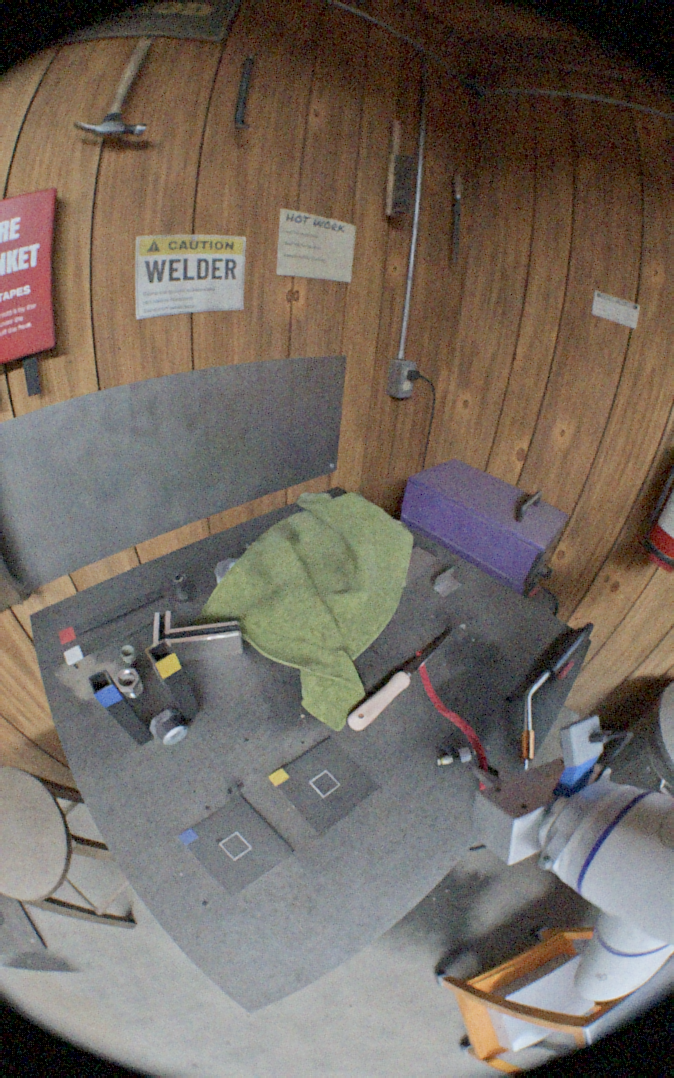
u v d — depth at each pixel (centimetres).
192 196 40.4
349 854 30.7
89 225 32.7
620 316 68.4
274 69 23.8
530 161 56.4
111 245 37.8
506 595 69.0
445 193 72.6
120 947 40.8
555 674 49.8
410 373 97.3
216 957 17.2
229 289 57.1
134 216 36.8
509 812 21.5
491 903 65.4
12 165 14.1
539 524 82.7
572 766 20.2
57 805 43.2
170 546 79.4
